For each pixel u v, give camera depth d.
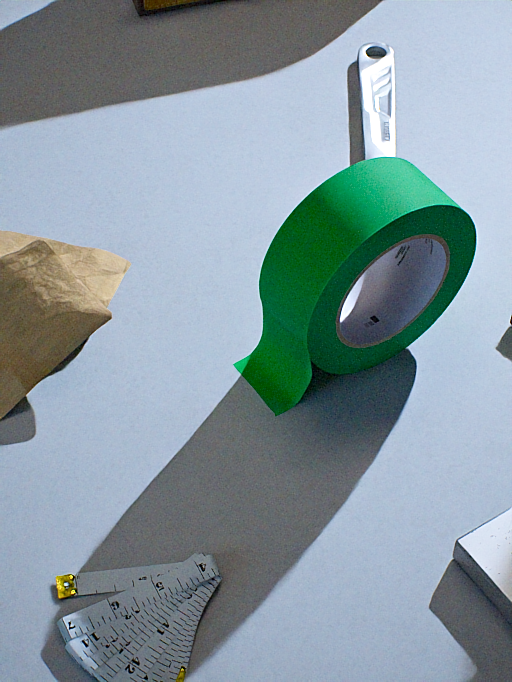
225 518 0.776
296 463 0.801
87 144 0.980
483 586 0.741
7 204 0.939
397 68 1.039
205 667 0.716
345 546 0.765
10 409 0.818
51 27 1.068
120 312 0.876
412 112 1.006
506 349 0.859
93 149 0.977
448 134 0.990
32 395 0.832
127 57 1.044
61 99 1.012
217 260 0.907
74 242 0.916
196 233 0.923
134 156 0.972
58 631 0.729
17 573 0.752
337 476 0.795
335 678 0.713
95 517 0.776
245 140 0.984
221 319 0.873
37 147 0.977
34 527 0.771
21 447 0.807
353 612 0.738
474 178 0.960
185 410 0.826
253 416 0.823
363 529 0.772
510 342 0.863
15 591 0.744
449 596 0.745
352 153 0.976
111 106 1.007
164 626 0.726
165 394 0.833
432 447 0.809
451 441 0.812
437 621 0.735
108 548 0.763
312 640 0.727
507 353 0.857
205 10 1.084
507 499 0.786
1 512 0.777
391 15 1.081
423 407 0.828
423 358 0.853
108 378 0.841
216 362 0.850
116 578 0.748
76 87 1.021
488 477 0.796
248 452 0.806
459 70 1.038
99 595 0.743
